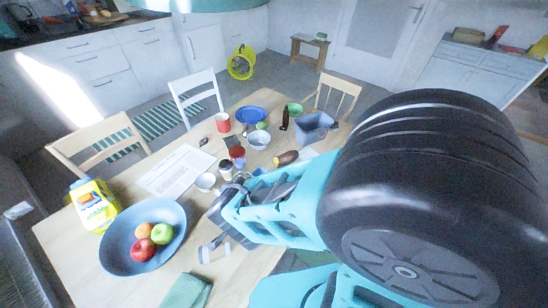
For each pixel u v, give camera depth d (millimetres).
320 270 586
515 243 62
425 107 106
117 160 1949
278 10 3451
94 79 2039
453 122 93
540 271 63
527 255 62
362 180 86
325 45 3099
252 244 265
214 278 700
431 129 92
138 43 2199
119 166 1903
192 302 619
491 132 91
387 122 111
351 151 113
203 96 1622
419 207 70
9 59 1568
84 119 2125
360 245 102
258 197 225
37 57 1676
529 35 2037
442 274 83
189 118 2433
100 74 2059
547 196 1921
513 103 3066
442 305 99
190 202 889
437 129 91
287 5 3310
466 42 2142
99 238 769
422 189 71
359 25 2882
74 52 1836
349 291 182
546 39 1838
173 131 2265
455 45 2144
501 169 76
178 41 2588
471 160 78
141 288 670
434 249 75
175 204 800
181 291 630
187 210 863
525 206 66
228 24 2972
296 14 3308
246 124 1130
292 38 3262
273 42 3880
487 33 2196
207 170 1011
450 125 92
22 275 709
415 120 100
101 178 1804
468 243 70
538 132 2601
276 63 3587
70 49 1807
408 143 89
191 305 616
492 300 78
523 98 3186
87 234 777
